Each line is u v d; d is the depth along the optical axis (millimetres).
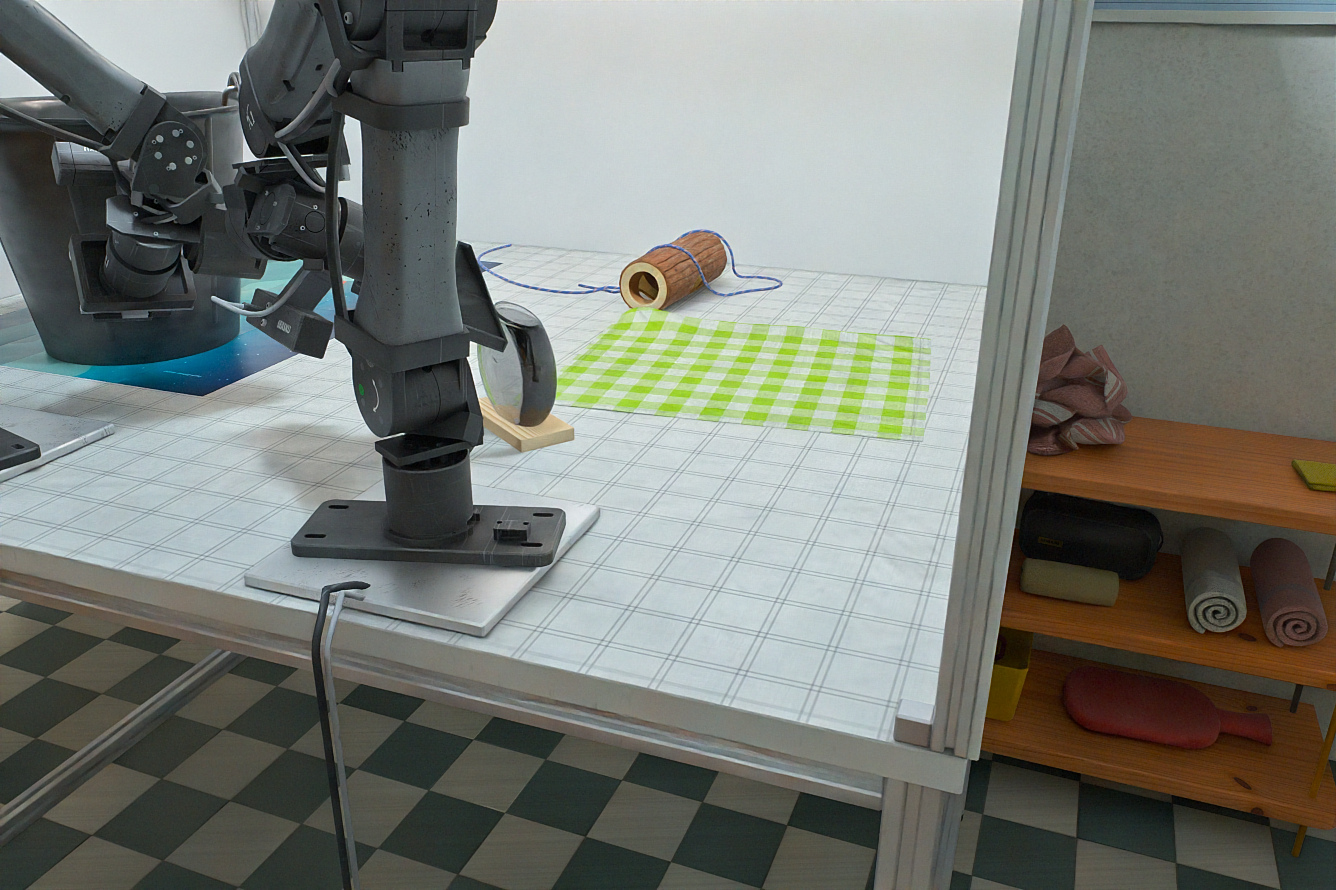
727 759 653
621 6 1578
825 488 903
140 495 882
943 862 1469
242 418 1043
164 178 936
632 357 1224
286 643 761
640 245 1703
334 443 987
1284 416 1818
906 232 1553
